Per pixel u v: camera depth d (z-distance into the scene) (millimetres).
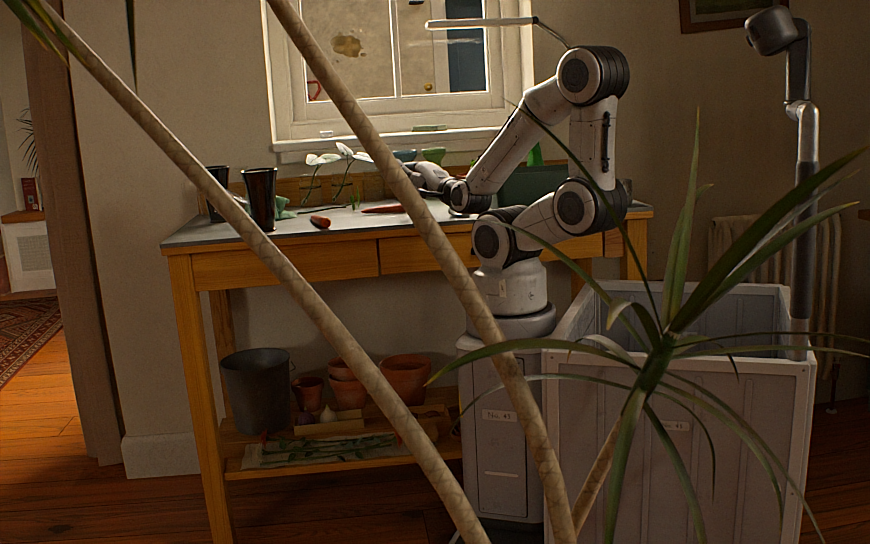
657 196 2433
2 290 5144
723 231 2333
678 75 2350
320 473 2404
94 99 2145
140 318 2311
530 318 1605
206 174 778
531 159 2235
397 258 1848
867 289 2615
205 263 1790
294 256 1814
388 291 2392
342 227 1804
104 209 2221
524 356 1576
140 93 2159
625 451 691
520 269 1606
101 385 2426
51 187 2317
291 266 778
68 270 2333
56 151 2250
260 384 2091
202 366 1837
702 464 1345
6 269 5196
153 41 2130
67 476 2430
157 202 2238
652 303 763
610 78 1347
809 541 1849
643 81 2340
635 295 1857
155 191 2230
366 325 2409
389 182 760
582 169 730
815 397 2666
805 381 1245
